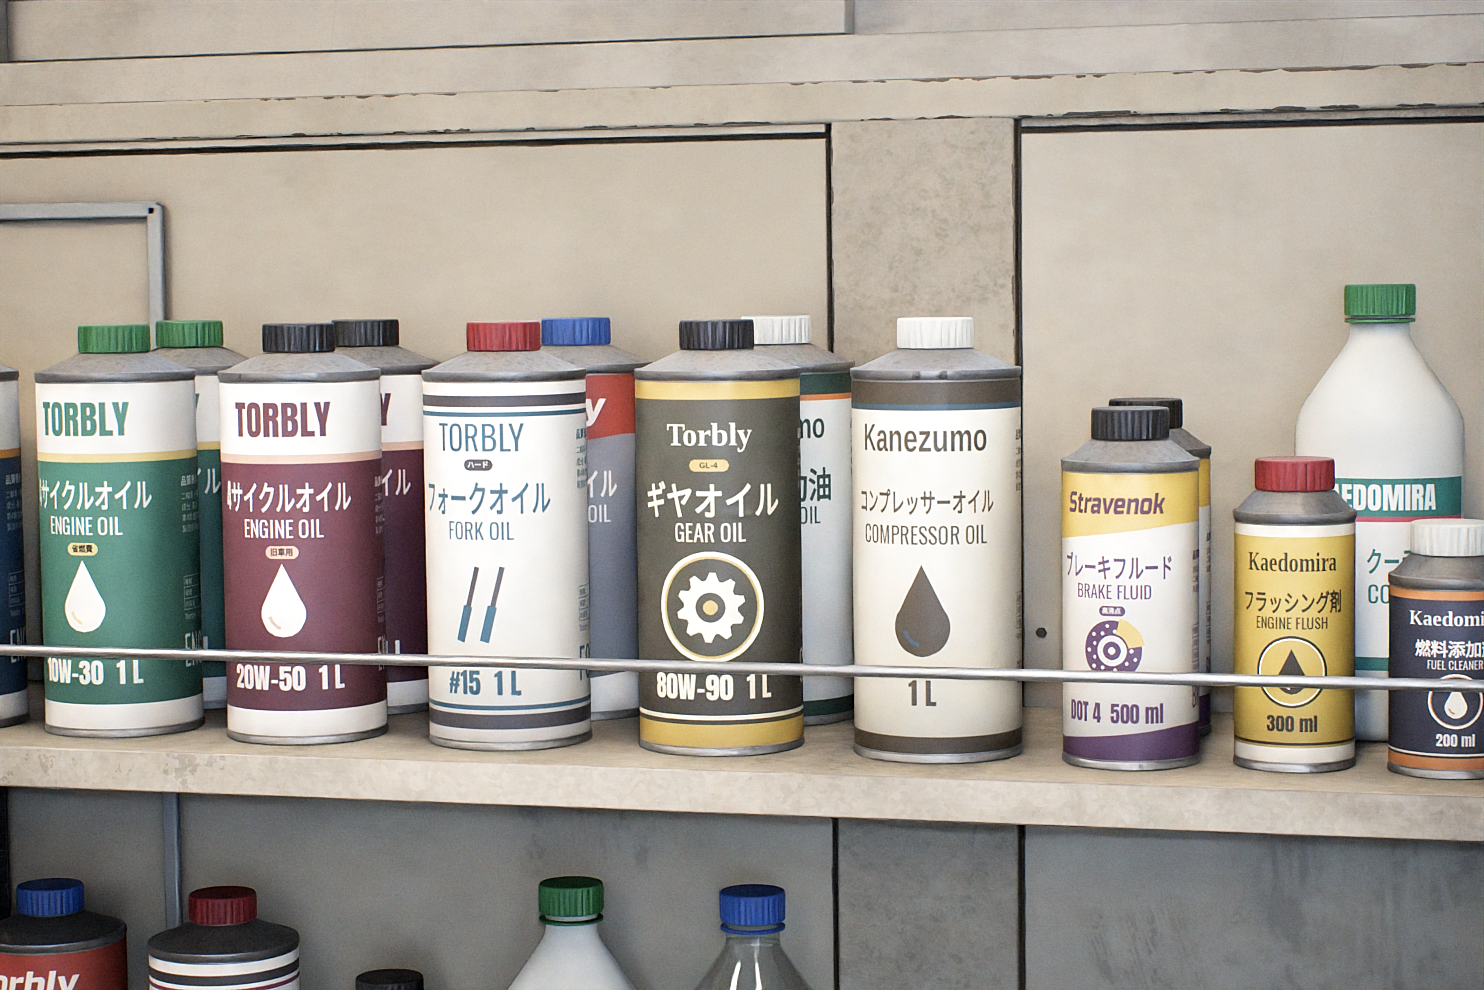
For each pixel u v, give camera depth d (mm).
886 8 1742
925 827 1689
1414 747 1421
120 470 1583
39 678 1835
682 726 1511
